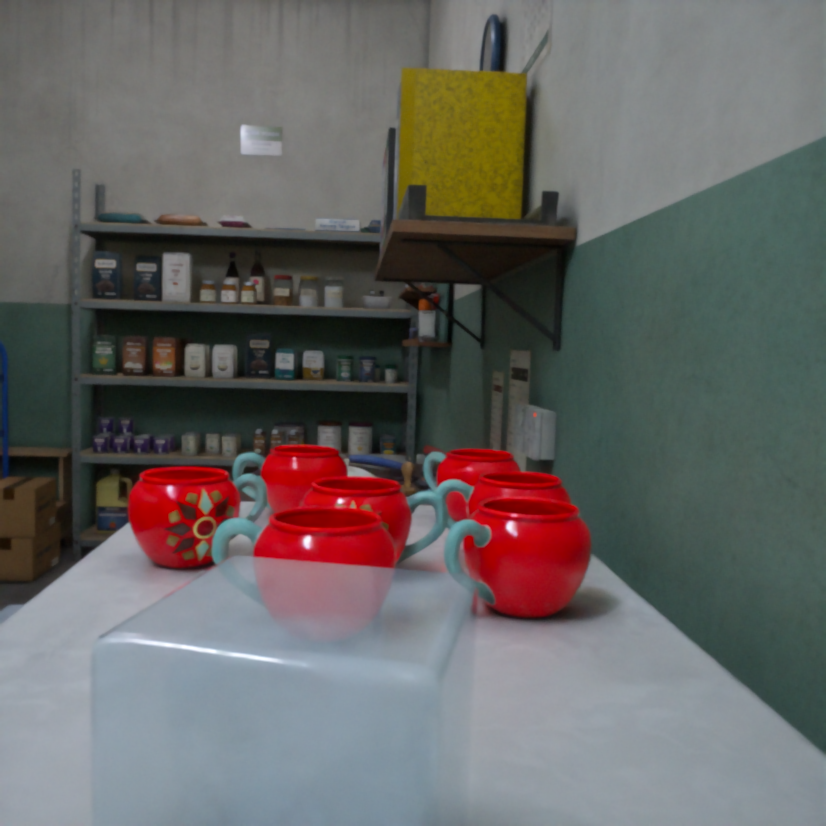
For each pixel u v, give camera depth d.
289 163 4.238
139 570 0.802
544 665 0.592
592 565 0.877
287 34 4.181
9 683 0.529
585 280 1.276
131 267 4.230
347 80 4.222
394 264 1.820
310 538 0.598
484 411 2.198
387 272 2.019
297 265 4.286
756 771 0.447
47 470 4.290
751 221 0.745
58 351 4.241
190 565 0.811
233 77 4.182
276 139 4.220
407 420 4.388
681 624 0.878
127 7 4.117
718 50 0.822
